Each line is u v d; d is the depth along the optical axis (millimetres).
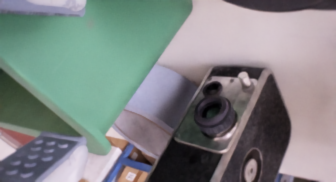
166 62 260
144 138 331
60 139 96
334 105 198
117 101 146
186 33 217
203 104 178
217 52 216
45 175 78
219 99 172
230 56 212
